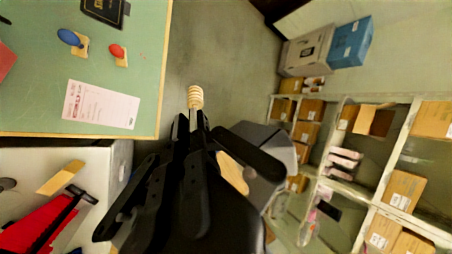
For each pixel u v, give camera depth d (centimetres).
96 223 39.3
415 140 106.4
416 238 80.4
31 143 31.2
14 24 24.5
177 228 6.0
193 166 7.4
